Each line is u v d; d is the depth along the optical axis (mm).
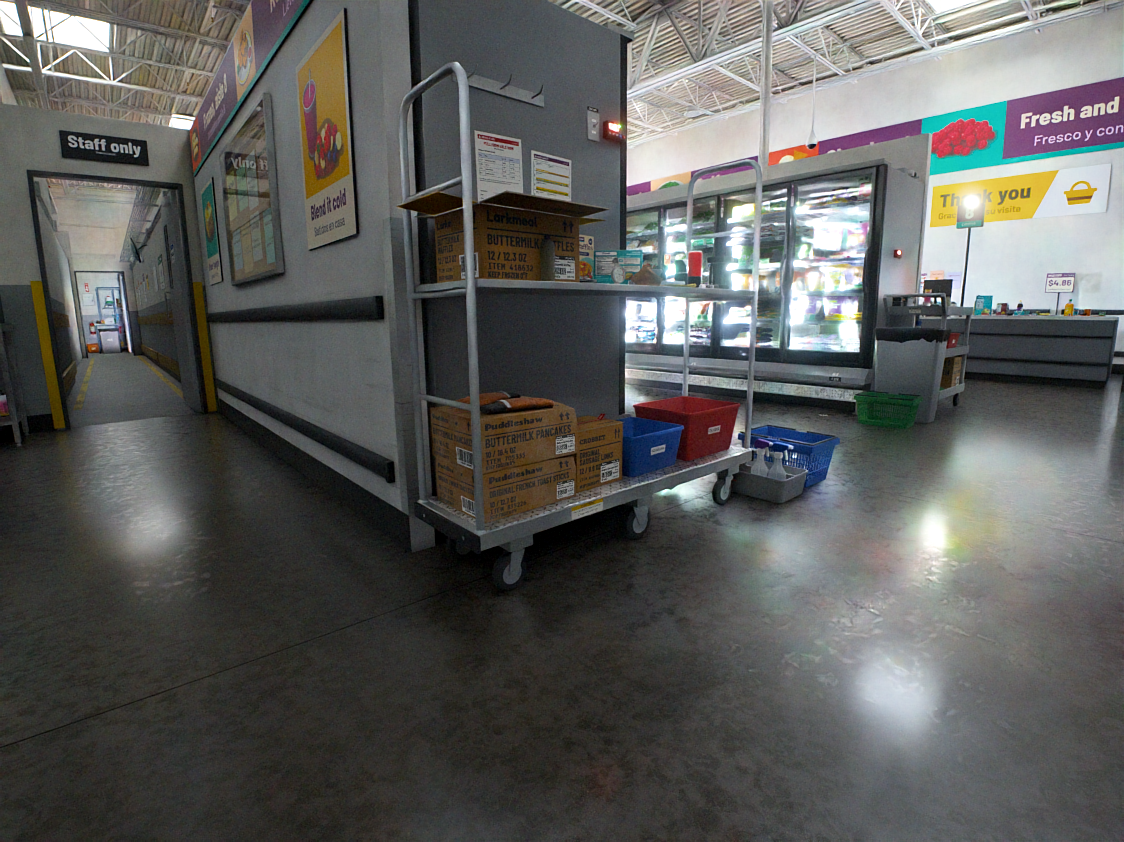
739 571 1885
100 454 3622
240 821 937
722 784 1016
